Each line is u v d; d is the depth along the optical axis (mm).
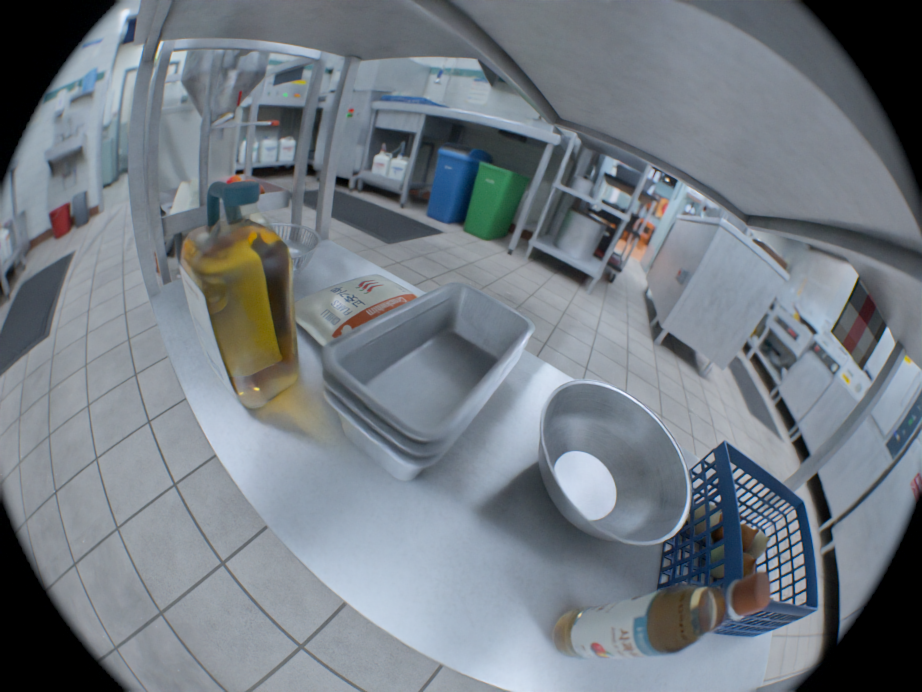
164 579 190
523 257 2027
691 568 241
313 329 513
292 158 2406
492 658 191
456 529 326
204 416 318
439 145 2483
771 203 196
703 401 1187
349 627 290
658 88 150
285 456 331
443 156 1888
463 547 308
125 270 697
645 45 98
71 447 196
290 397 407
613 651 137
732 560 180
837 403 754
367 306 559
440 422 388
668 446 408
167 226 477
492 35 173
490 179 1818
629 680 146
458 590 260
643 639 118
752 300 1061
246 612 237
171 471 354
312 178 2661
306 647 232
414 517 326
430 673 252
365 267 813
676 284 1477
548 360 1057
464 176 1949
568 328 1321
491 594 262
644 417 458
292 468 322
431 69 2089
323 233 883
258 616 242
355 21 293
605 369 1129
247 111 1925
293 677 174
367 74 1706
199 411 319
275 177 2465
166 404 451
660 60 106
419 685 228
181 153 660
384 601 228
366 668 235
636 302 2126
